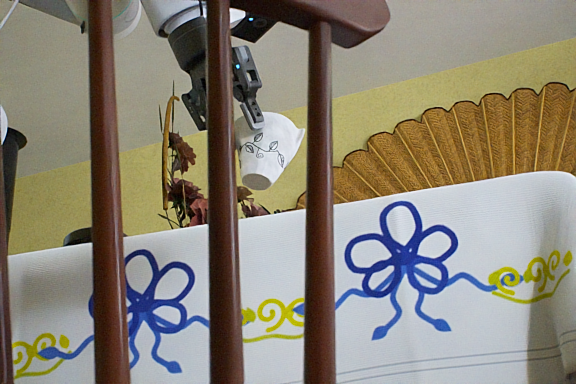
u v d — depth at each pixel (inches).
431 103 137.46
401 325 29.45
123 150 153.39
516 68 135.07
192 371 30.12
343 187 134.94
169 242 32.35
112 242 19.59
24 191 157.36
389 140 135.72
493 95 132.85
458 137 132.26
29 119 145.07
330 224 21.55
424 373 28.72
